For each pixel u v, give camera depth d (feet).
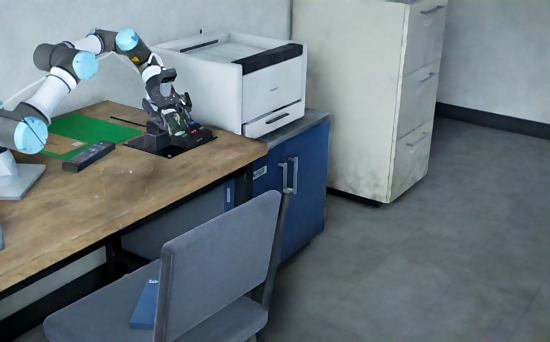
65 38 7.851
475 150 14.262
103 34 6.797
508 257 10.316
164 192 6.154
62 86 6.019
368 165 11.535
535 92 14.818
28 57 7.504
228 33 9.535
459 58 15.502
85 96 8.293
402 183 11.802
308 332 8.523
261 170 8.516
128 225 6.058
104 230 5.628
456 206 11.847
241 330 5.973
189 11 9.459
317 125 9.424
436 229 11.066
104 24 8.274
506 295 9.385
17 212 5.732
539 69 14.632
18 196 5.913
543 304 9.211
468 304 9.166
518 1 14.455
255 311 6.152
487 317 8.908
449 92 15.866
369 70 11.003
